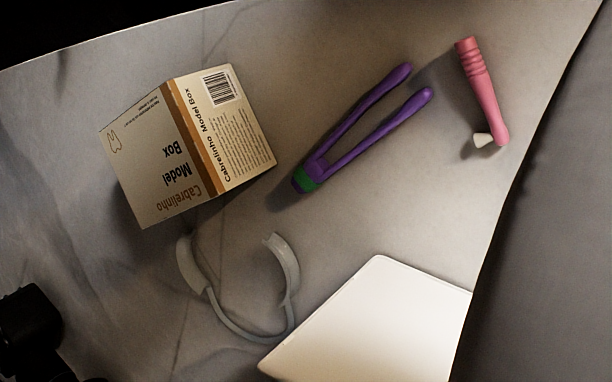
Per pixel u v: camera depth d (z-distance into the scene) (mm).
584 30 248
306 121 360
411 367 273
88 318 622
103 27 937
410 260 351
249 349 469
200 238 455
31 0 891
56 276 635
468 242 324
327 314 304
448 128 309
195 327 502
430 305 319
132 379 614
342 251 378
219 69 368
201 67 394
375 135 323
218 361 501
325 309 307
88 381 598
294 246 401
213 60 386
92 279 582
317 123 356
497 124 283
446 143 312
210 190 340
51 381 598
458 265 333
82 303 617
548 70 266
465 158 309
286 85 359
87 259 574
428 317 309
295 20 339
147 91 433
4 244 707
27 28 838
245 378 487
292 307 423
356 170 351
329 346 281
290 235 399
